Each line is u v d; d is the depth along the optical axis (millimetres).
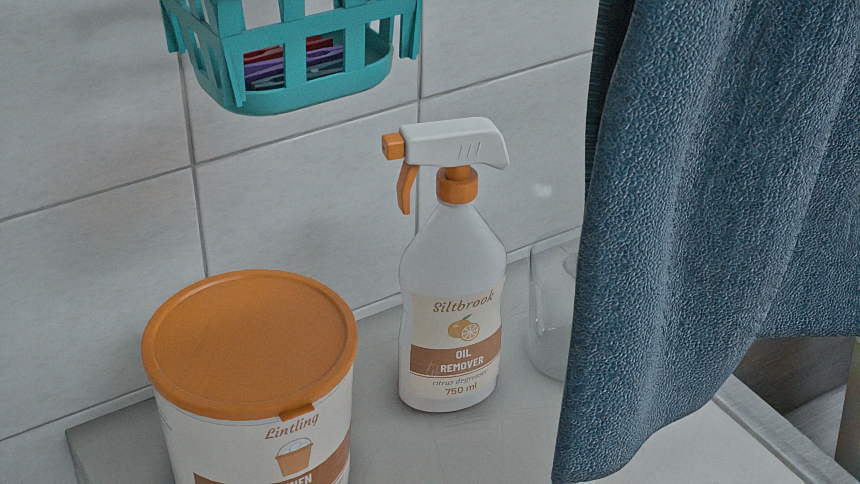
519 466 919
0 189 793
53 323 877
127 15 775
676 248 493
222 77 633
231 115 864
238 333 817
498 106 1011
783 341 1262
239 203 913
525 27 978
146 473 904
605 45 435
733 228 488
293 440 789
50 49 759
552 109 1050
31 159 794
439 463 920
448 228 865
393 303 1075
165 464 912
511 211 1095
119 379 943
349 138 938
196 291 854
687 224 488
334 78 676
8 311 850
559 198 1124
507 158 848
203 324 824
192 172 875
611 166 422
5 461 924
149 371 781
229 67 628
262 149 897
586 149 458
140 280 900
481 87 988
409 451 929
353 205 980
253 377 781
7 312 850
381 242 1023
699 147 466
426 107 966
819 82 447
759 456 934
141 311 917
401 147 814
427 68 943
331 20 650
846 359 1365
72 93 784
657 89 407
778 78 446
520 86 1012
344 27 657
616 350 475
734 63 446
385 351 1025
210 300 846
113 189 845
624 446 514
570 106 1061
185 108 841
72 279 865
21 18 737
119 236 867
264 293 854
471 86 983
